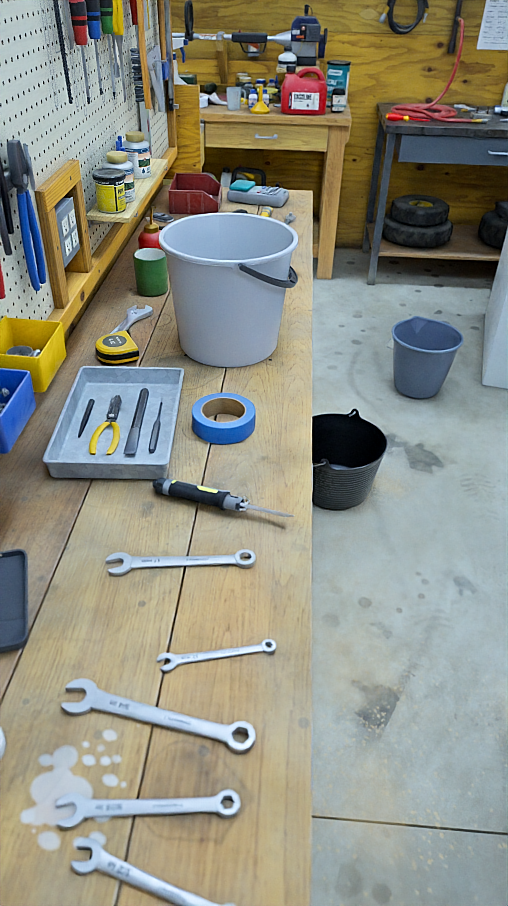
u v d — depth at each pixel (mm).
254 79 3822
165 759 722
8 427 877
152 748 731
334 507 2348
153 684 794
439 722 1727
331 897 1406
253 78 3819
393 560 2179
